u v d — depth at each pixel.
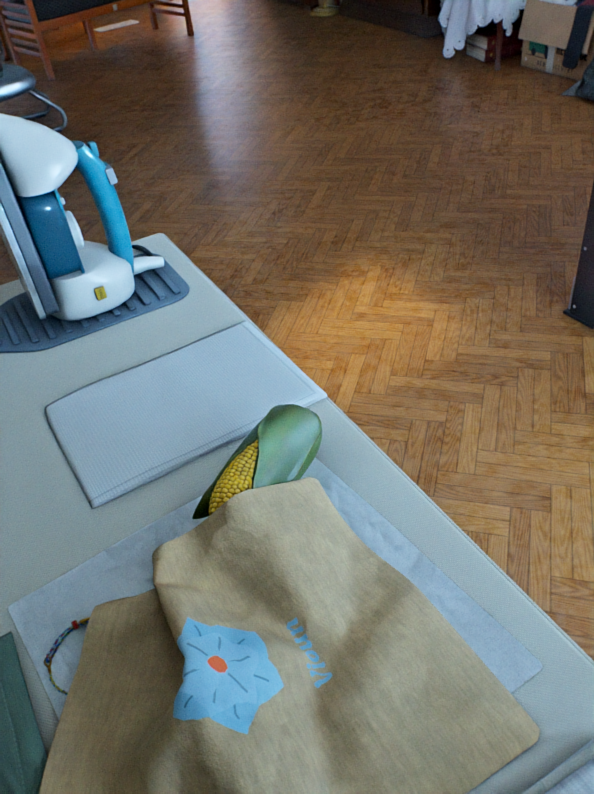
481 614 0.505
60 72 4.914
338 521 0.564
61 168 0.758
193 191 3.119
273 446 0.573
